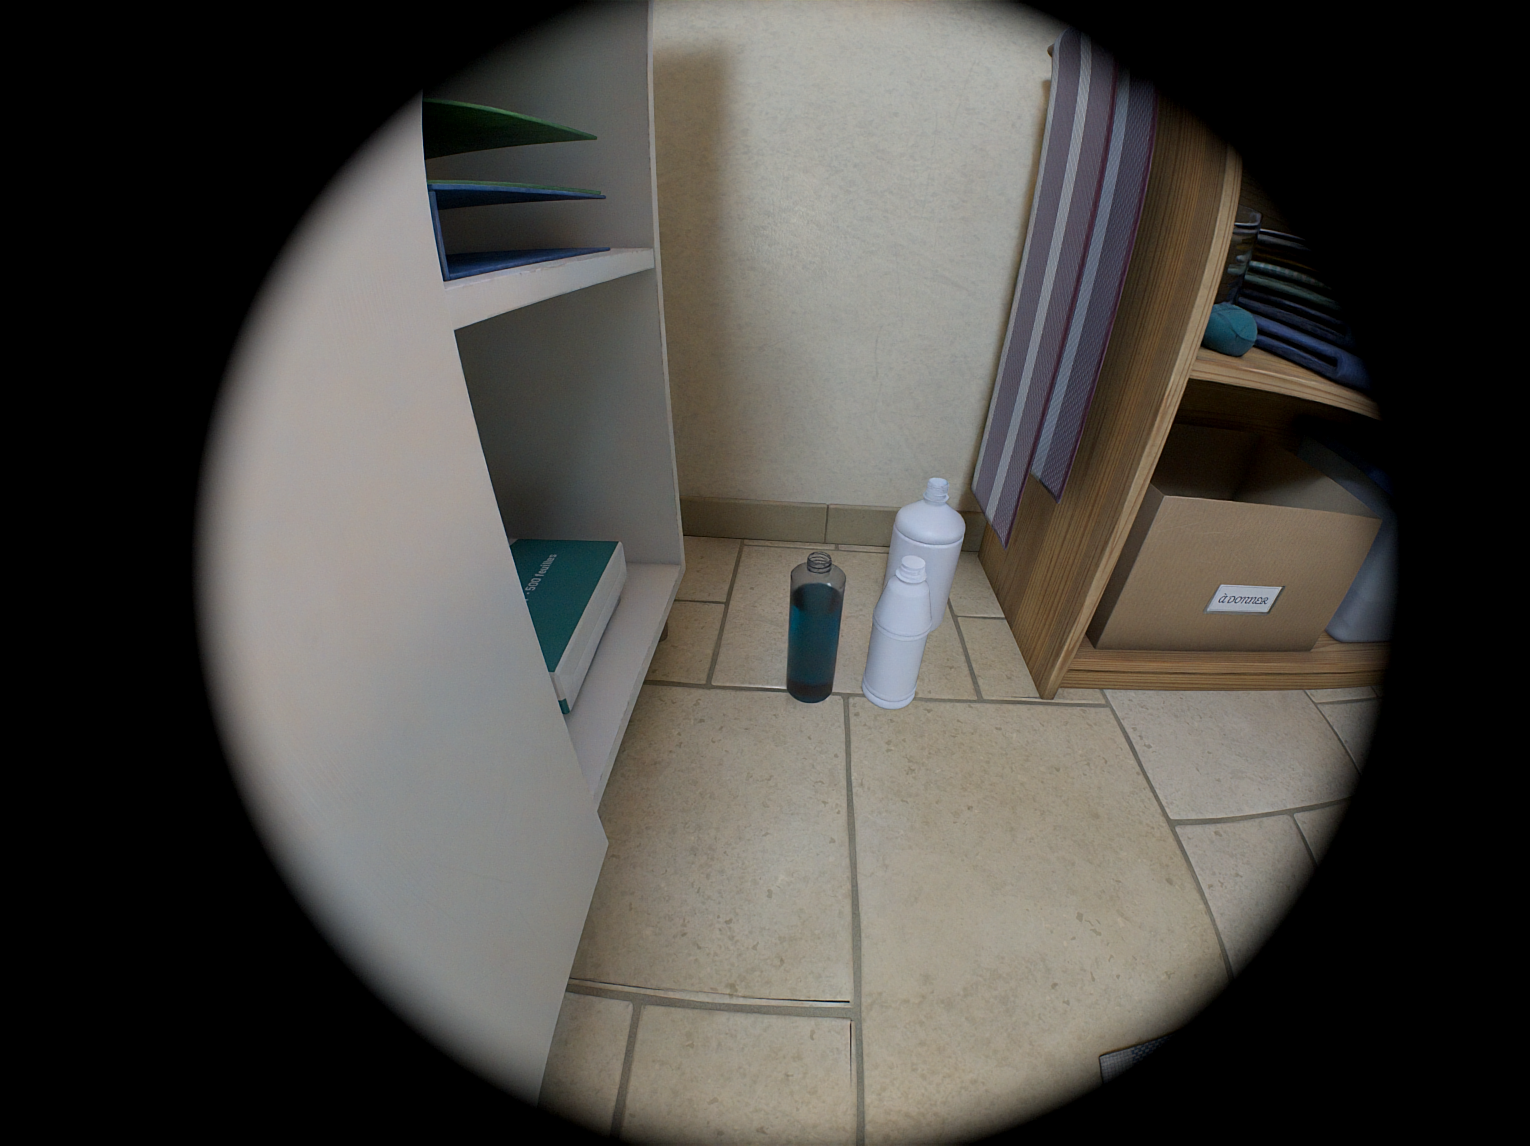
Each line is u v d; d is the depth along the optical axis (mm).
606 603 545
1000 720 631
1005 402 643
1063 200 482
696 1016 368
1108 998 375
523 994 250
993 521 669
